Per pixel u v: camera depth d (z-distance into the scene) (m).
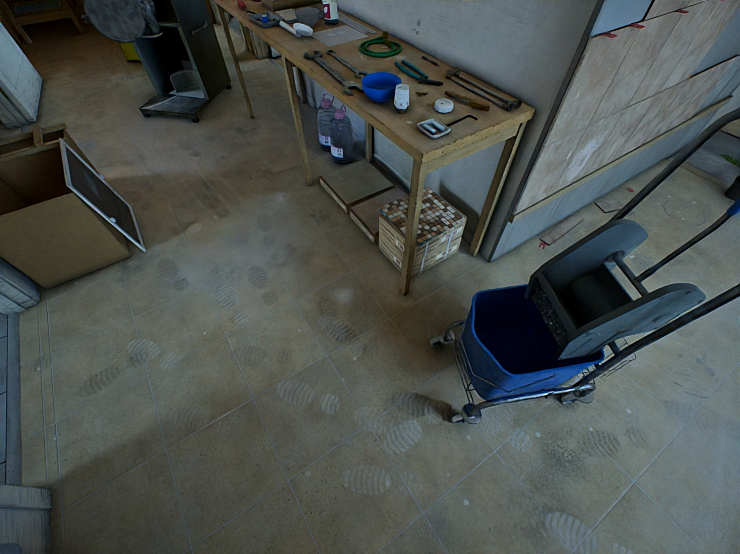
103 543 1.048
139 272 1.708
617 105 1.302
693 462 1.179
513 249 1.796
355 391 1.335
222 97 2.874
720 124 0.728
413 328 1.507
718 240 1.831
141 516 1.089
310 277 1.685
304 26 1.503
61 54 3.471
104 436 1.237
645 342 0.859
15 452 1.201
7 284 1.462
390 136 1.085
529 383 1.062
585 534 1.058
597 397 1.317
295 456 1.195
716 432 1.238
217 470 1.169
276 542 1.048
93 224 1.559
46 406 1.303
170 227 1.906
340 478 1.153
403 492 1.128
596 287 1.031
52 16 3.621
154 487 1.138
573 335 0.888
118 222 1.854
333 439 1.228
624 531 1.062
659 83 1.382
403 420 1.268
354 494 1.124
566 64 1.015
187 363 1.409
